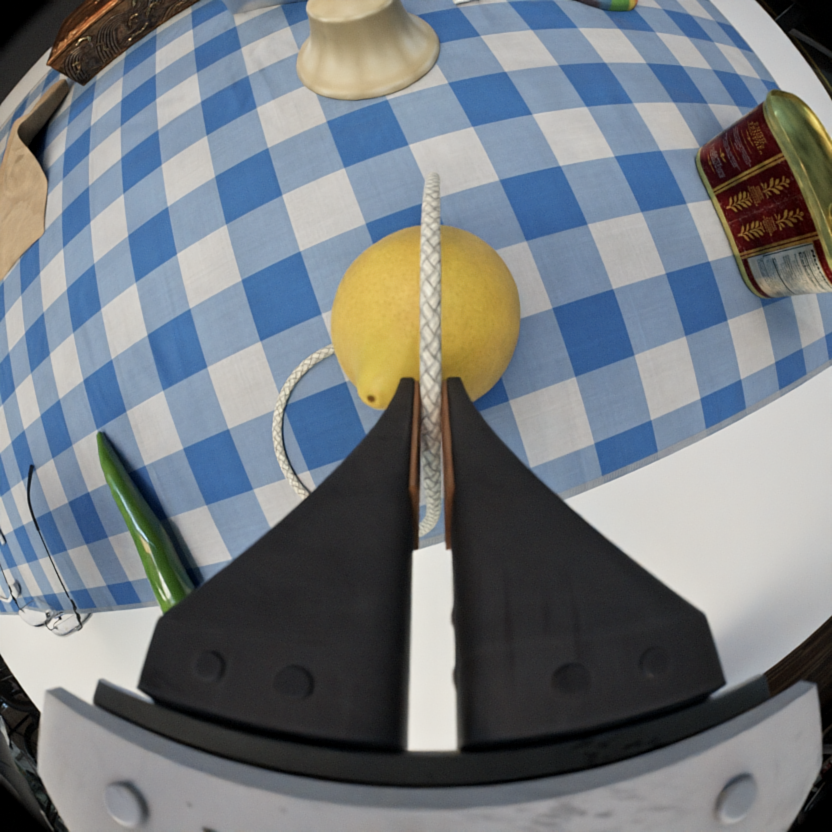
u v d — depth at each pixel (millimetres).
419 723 224
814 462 186
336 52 142
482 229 180
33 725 1375
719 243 172
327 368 193
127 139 177
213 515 207
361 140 176
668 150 166
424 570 206
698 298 178
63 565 225
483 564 54
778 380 180
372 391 107
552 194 176
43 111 148
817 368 177
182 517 209
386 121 174
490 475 69
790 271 130
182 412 200
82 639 239
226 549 210
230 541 209
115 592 223
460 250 119
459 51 164
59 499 216
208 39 164
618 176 172
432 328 89
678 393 186
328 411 196
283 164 179
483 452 75
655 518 196
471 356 119
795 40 663
